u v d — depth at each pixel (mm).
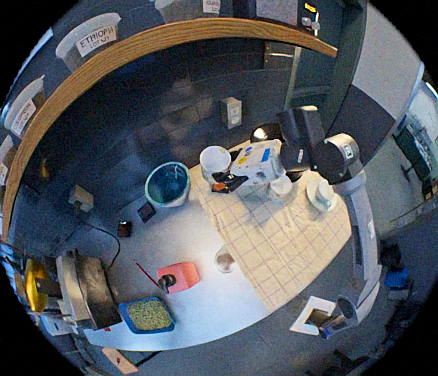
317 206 454
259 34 112
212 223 482
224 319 305
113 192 445
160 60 218
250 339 717
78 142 227
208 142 549
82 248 427
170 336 259
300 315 296
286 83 467
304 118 155
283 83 461
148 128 358
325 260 363
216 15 99
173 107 352
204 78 322
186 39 93
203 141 530
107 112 239
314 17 99
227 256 420
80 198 298
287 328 728
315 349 445
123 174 421
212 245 443
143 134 363
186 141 484
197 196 540
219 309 327
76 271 227
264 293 343
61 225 319
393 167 1461
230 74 346
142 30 124
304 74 675
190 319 306
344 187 124
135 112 295
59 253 377
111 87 198
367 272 91
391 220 994
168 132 412
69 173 255
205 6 72
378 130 672
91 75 64
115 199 476
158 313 306
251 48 283
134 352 484
